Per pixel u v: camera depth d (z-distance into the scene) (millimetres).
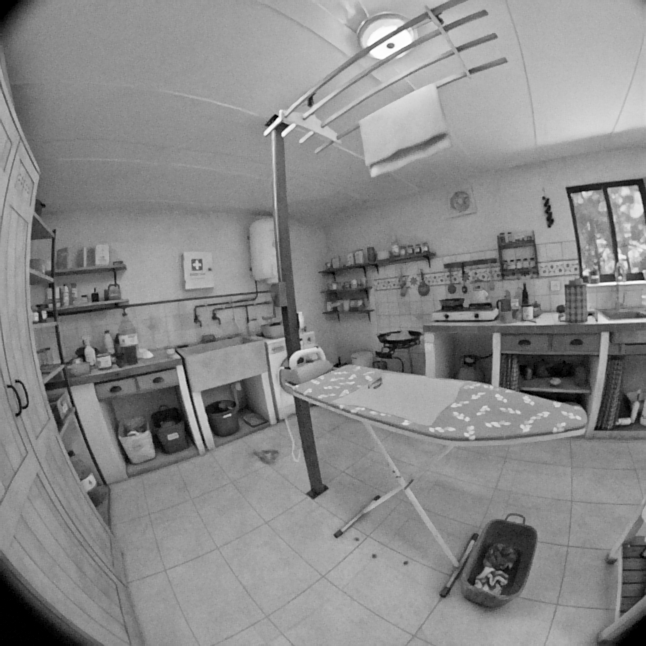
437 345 2102
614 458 794
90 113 609
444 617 405
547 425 446
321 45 694
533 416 506
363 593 598
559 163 1486
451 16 500
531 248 1827
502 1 358
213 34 523
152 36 416
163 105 806
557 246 1648
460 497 1088
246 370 2101
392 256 2940
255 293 2838
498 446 1451
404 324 2907
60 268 1247
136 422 1675
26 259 486
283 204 1240
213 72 724
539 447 1268
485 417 575
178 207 2120
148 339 1934
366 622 449
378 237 3049
